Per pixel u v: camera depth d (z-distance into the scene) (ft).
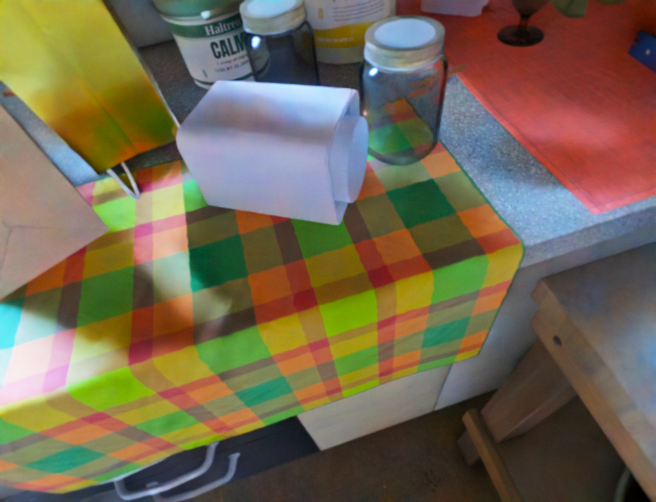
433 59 1.148
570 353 1.386
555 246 1.226
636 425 1.106
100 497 2.321
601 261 1.371
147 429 1.354
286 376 1.351
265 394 1.419
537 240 1.176
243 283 1.184
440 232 1.227
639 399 1.093
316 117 1.107
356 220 1.293
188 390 1.207
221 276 1.209
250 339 1.087
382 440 3.581
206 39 1.686
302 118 1.111
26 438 1.130
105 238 1.356
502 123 1.519
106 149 1.087
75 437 1.224
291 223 1.313
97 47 0.868
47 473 1.360
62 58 0.847
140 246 1.316
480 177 1.361
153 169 1.566
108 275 1.256
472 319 1.438
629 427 1.136
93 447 1.323
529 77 1.690
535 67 1.735
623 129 1.432
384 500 3.301
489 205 1.275
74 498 2.188
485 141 1.473
